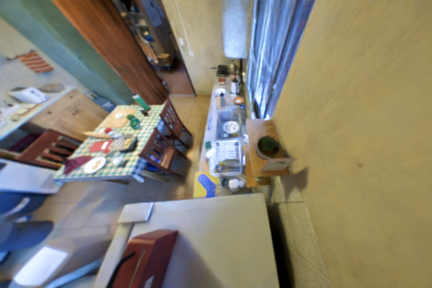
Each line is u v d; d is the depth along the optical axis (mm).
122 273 215
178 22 1813
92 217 1373
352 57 158
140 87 2111
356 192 160
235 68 2350
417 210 102
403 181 112
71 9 1152
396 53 112
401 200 113
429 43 91
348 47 162
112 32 1578
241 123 1438
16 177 1163
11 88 1283
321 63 216
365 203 148
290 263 375
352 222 166
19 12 1186
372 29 131
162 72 3783
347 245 174
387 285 123
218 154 1143
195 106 2847
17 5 1141
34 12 1247
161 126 1563
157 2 3375
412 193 105
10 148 1246
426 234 96
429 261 94
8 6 1133
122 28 1712
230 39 1136
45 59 1561
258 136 435
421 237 99
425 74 95
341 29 171
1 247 933
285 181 399
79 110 1722
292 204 352
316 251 245
